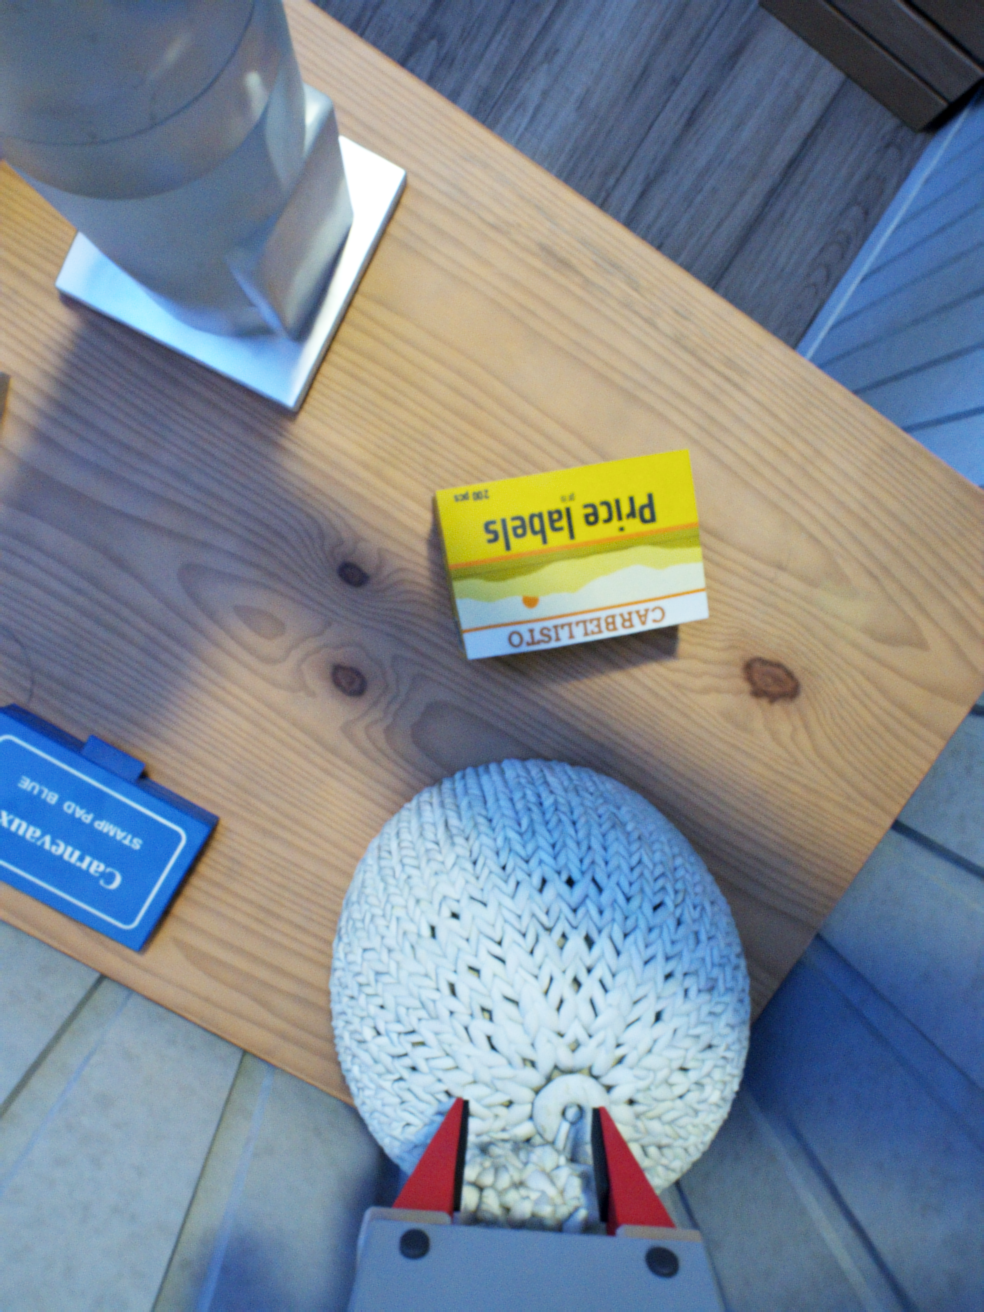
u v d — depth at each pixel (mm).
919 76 1160
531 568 346
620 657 400
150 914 384
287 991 411
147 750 390
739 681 406
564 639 352
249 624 385
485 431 381
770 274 1257
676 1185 504
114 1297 279
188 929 403
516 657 396
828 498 397
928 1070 394
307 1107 423
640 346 381
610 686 402
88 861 379
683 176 1229
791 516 397
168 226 238
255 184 241
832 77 1225
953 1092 376
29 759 370
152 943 402
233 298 308
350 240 356
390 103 359
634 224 1233
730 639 403
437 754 400
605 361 381
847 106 1232
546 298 375
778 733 411
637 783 409
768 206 1243
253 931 405
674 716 406
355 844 403
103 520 374
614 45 1197
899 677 412
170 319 355
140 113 182
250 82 203
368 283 369
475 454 382
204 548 379
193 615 383
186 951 404
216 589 382
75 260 349
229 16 179
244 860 400
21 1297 262
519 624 350
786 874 422
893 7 1079
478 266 371
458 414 379
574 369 380
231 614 384
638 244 375
